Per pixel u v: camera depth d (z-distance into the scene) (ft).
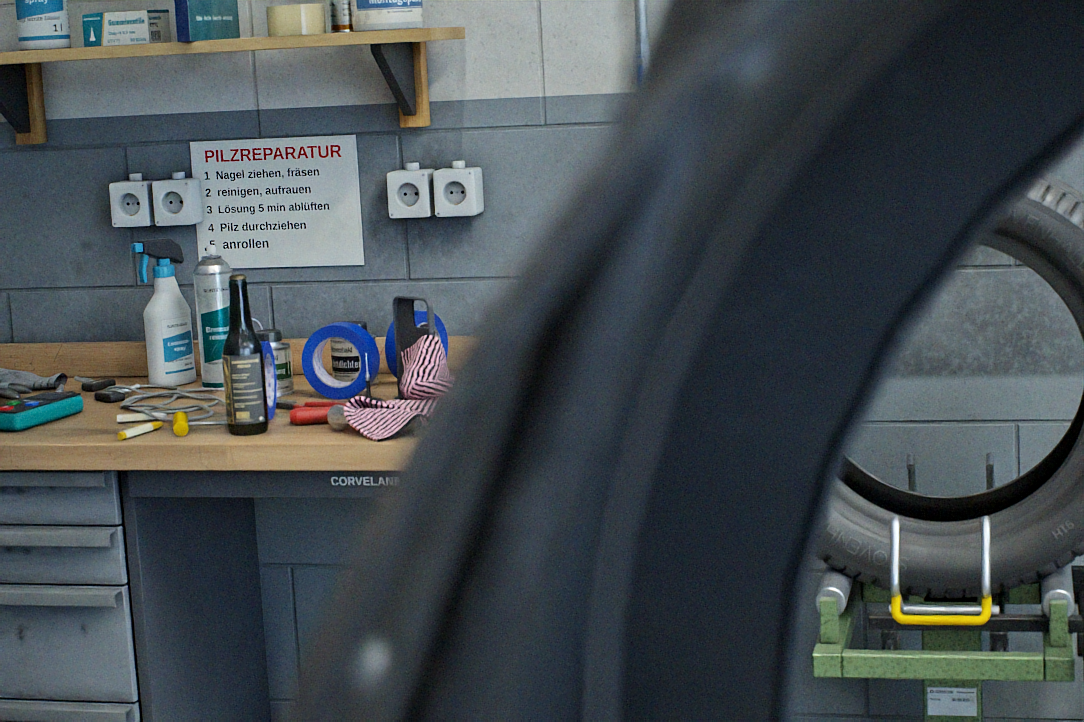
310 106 11.105
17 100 11.236
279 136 11.175
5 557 9.914
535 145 10.853
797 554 3.286
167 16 10.843
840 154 3.164
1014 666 8.774
